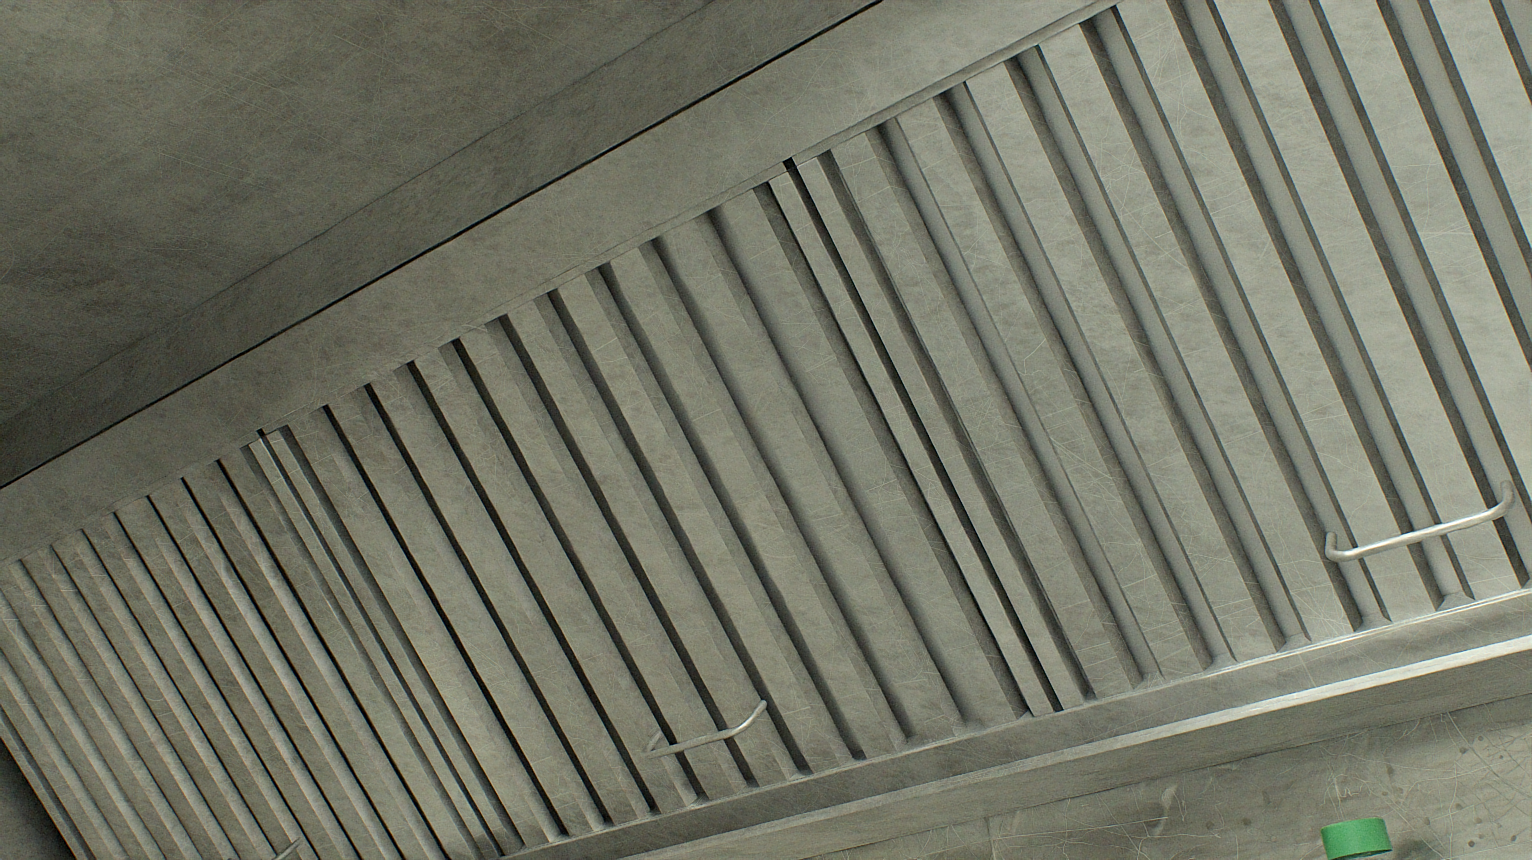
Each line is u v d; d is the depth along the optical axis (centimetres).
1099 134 76.9
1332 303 77.0
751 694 98.8
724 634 98.3
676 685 100.2
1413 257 74.7
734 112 83.6
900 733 95.5
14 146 90.4
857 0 79.6
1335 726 84.4
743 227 86.5
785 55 81.3
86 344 112.9
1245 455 79.8
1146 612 85.2
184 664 118.7
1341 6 70.5
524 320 94.7
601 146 88.4
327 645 114.1
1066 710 89.0
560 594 101.3
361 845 118.0
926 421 86.1
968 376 84.3
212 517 111.7
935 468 87.1
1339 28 70.9
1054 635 88.4
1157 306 79.1
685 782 103.8
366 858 118.3
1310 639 82.2
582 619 101.3
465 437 99.8
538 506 100.5
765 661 96.7
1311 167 73.5
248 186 97.1
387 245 98.2
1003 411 84.6
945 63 78.1
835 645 94.1
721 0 85.9
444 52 87.5
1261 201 75.4
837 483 90.7
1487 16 68.4
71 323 109.8
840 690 95.2
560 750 107.2
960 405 85.1
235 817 122.8
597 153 88.5
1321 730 85.0
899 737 95.4
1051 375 82.4
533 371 97.8
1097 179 78.3
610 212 88.9
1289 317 76.4
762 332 89.2
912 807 91.8
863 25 79.0
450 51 87.5
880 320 85.0
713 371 91.5
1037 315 81.7
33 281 104.1
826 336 86.9
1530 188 70.1
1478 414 76.1
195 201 97.9
